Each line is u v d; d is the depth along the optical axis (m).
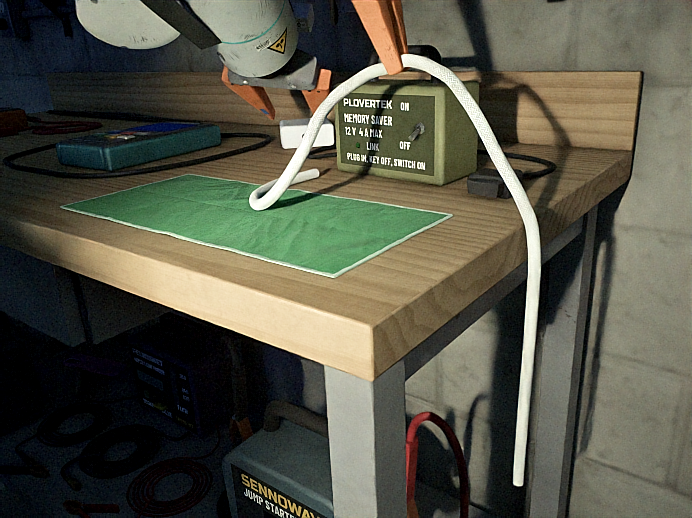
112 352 1.747
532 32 0.834
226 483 0.934
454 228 0.515
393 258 0.454
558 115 0.823
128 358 1.709
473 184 0.598
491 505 1.150
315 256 0.463
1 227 0.643
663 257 0.820
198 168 0.807
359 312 0.369
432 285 0.406
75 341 0.716
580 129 0.811
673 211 0.794
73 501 1.161
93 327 0.723
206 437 1.353
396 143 0.673
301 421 0.871
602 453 0.970
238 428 0.985
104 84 1.468
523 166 0.727
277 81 0.746
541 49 0.834
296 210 0.585
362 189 0.657
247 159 0.851
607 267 0.871
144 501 1.173
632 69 0.772
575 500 1.029
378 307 0.374
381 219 0.545
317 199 0.622
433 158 0.644
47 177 0.798
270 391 1.481
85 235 0.546
